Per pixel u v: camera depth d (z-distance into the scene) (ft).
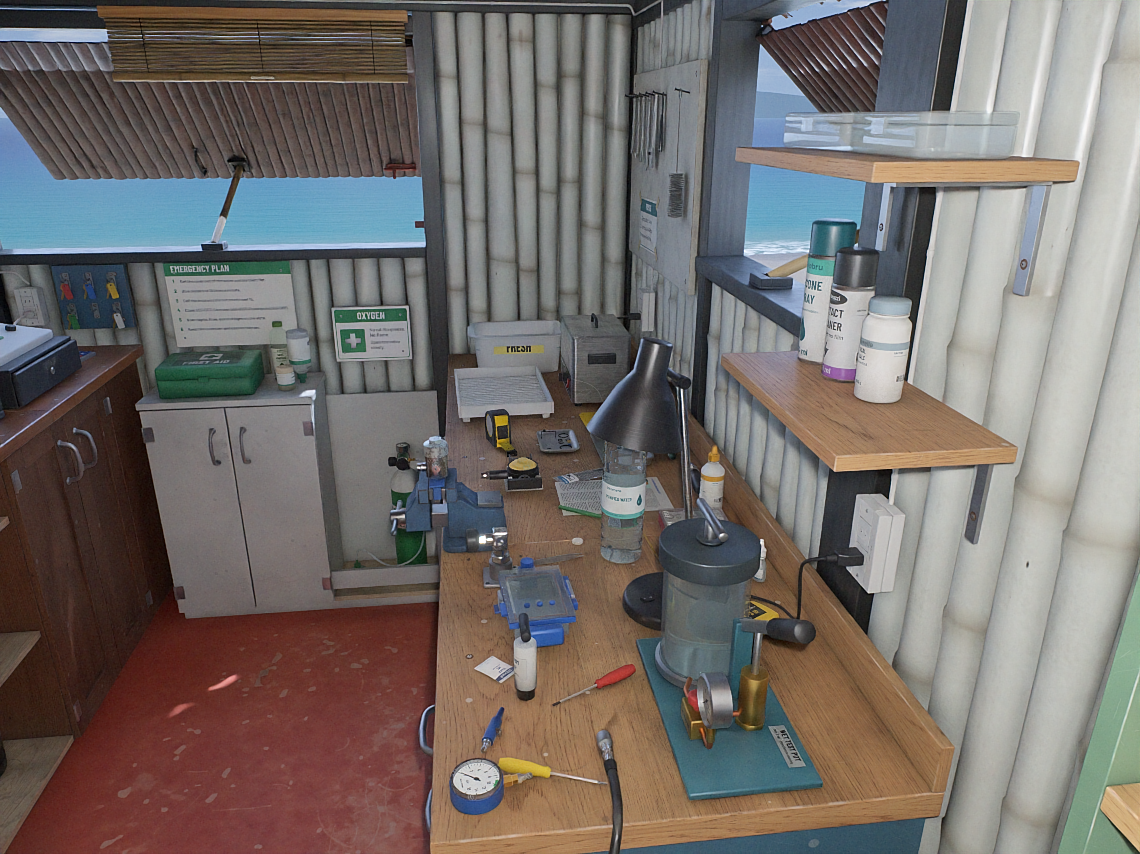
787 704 3.800
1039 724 2.825
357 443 9.730
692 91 6.327
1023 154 2.846
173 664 8.694
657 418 3.874
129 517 8.612
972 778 3.226
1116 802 1.509
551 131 8.842
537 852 3.149
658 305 8.150
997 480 3.029
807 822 3.271
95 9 8.117
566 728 3.650
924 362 3.447
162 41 7.894
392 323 9.286
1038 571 2.839
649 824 3.169
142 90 8.805
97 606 7.801
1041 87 2.767
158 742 7.610
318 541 9.172
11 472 6.451
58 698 7.191
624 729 3.645
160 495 8.750
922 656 3.606
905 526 3.695
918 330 3.393
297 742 7.611
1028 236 2.641
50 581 6.965
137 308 8.978
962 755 3.291
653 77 7.556
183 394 8.499
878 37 4.374
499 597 4.292
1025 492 2.821
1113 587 2.531
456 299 9.365
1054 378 2.676
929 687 3.620
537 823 3.159
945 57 3.195
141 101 8.954
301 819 6.776
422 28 8.306
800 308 4.606
